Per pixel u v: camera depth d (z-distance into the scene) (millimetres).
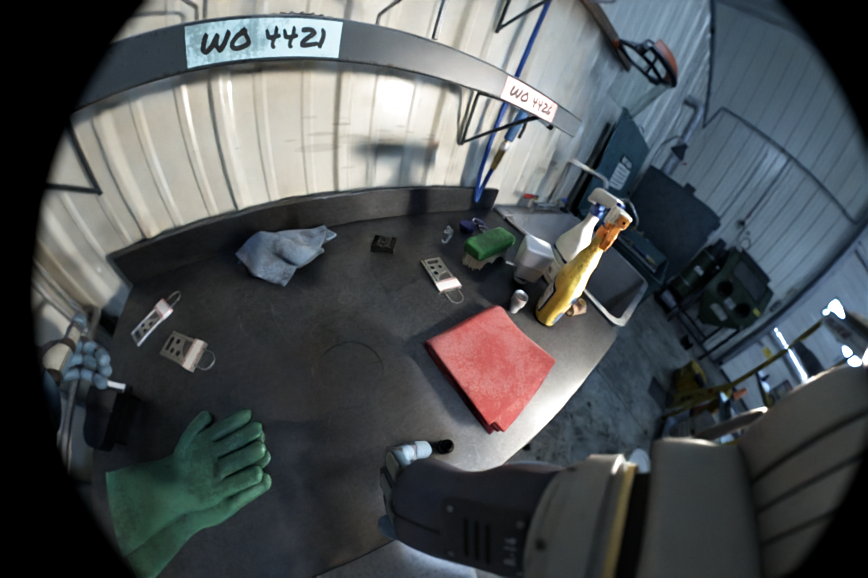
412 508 74
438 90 409
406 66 136
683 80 746
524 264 447
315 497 158
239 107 203
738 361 1918
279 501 138
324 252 405
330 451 200
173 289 219
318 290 343
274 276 321
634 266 913
